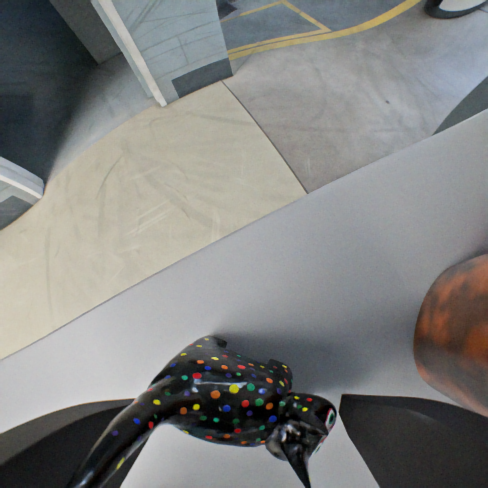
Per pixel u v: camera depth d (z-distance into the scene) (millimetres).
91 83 1392
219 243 137
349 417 68
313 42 1218
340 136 977
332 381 112
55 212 1063
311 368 115
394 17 1239
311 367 115
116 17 624
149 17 659
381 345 113
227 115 1066
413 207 130
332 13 1326
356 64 1123
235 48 1250
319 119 1011
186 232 934
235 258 134
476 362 59
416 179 135
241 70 1161
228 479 99
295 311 124
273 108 1051
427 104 1001
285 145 988
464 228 122
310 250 131
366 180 138
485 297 60
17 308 945
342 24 1274
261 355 120
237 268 133
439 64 1077
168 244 930
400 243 126
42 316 915
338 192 138
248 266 132
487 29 1100
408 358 108
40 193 1099
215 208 946
